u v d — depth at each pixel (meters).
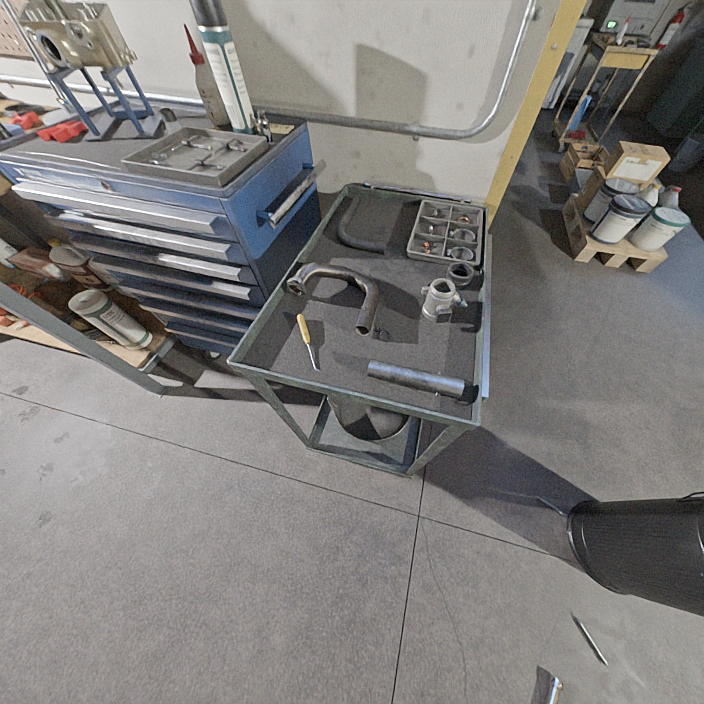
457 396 0.437
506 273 1.873
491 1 0.523
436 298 0.501
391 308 0.567
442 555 0.981
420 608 0.899
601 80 3.898
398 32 0.586
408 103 0.680
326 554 0.973
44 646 0.828
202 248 0.632
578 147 2.725
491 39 0.562
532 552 0.993
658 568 0.712
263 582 0.925
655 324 1.644
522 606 0.909
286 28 0.623
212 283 0.762
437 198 0.817
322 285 0.600
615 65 2.447
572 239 2.088
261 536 0.997
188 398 1.293
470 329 0.541
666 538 0.697
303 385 0.449
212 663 0.818
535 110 0.632
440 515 1.051
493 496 1.093
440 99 0.659
